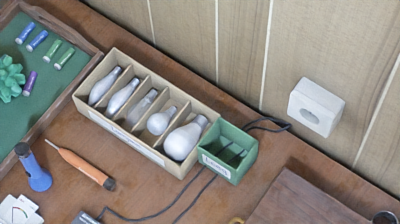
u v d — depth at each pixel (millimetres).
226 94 1507
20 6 1578
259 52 1325
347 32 1109
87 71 1507
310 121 1325
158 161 1428
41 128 1470
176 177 1439
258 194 1422
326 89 1281
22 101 1504
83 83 1454
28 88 1501
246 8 1233
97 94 1477
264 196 1349
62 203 1424
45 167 1454
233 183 1422
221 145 1460
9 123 1486
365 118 1276
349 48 1139
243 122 1482
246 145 1430
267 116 1516
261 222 1330
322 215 1332
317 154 1451
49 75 1527
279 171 1439
